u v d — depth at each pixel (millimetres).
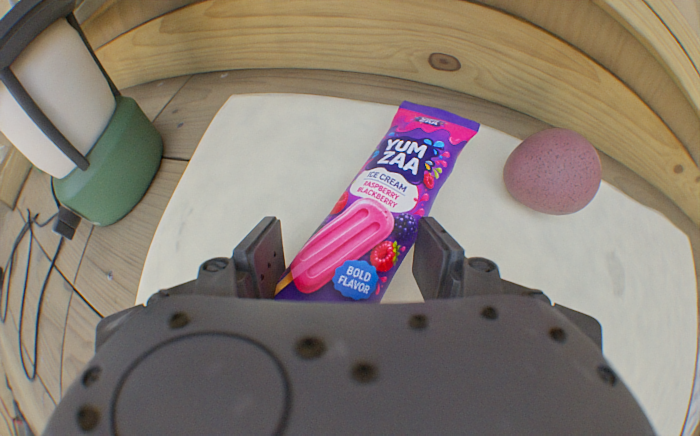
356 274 96
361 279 96
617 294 112
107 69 200
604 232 136
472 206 146
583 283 120
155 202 149
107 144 105
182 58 202
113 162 112
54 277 116
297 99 189
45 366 72
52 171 78
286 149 165
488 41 142
